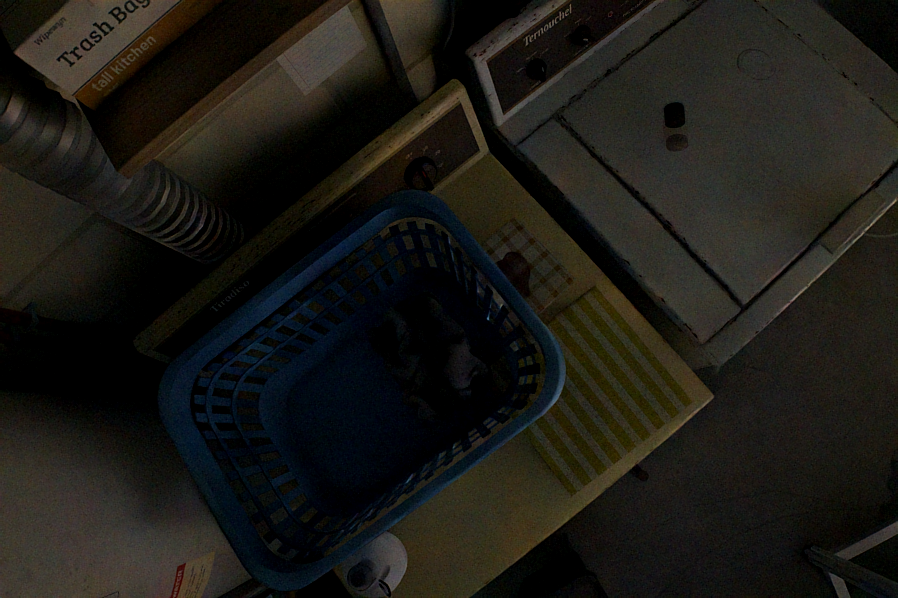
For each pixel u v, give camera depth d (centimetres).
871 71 90.1
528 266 90.0
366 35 80.7
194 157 77.5
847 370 162.5
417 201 72.5
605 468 82.5
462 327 90.6
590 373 86.0
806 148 88.6
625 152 93.2
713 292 86.3
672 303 86.9
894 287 165.4
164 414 71.2
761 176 88.7
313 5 47.1
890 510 151.1
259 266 83.7
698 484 162.5
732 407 165.9
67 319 85.5
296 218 81.9
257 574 64.7
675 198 90.2
